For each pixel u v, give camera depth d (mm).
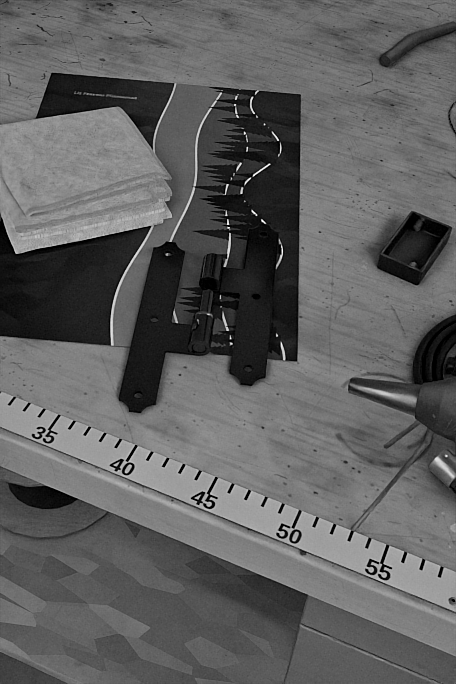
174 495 500
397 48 809
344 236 653
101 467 510
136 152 675
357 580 475
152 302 593
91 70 774
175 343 570
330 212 670
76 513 1304
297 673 686
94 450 517
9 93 744
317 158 712
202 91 762
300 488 510
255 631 1210
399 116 757
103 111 708
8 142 669
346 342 585
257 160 704
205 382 556
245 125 734
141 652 1181
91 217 631
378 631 592
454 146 734
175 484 505
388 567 480
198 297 602
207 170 692
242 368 560
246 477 513
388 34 844
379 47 828
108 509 529
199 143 714
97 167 660
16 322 578
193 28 829
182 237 640
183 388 552
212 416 539
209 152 707
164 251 625
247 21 844
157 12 844
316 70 796
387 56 799
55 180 647
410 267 616
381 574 477
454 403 427
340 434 536
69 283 604
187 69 784
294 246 641
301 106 758
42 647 1177
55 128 687
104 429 528
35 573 1245
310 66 799
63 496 1291
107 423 531
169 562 1268
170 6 853
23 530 1280
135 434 527
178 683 1157
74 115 701
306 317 598
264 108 751
